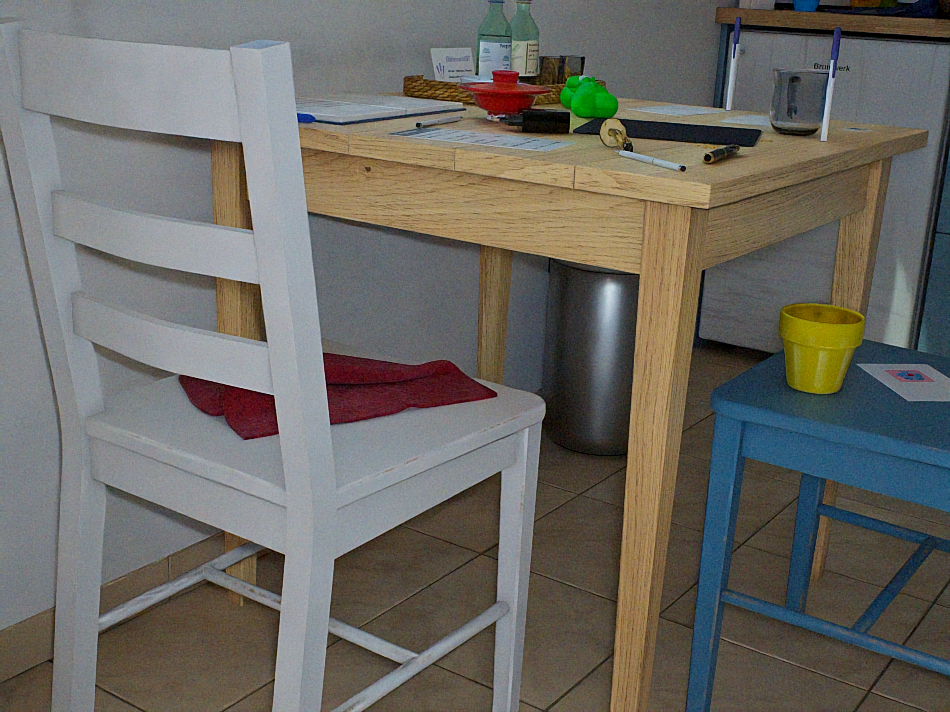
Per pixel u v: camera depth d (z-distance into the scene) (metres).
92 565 1.397
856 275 1.896
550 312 2.536
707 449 2.621
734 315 3.234
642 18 2.766
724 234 1.435
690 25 2.972
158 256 1.149
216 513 1.259
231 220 1.702
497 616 1.505
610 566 2.071
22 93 1.197
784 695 1.715
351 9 1.962
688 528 2.232
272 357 1.113
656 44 2.847
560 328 2.503
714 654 1.614
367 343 2.175
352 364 1.551
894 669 1.796
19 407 1.593
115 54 1.080
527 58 2.147
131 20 1.614
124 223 1.166
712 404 1.520
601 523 2.235
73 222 1.229
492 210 1.466
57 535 1.688
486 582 1.995
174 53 1.049
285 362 1.105
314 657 1.209
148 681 1.673
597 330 2.453
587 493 2.364
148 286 1.731
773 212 1.551
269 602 1.511
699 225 1.331
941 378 1.628
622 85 2.753
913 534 1.785
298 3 1.861
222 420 1.353
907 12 2.978
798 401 1.507
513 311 2.564
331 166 1.596
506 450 1.444
